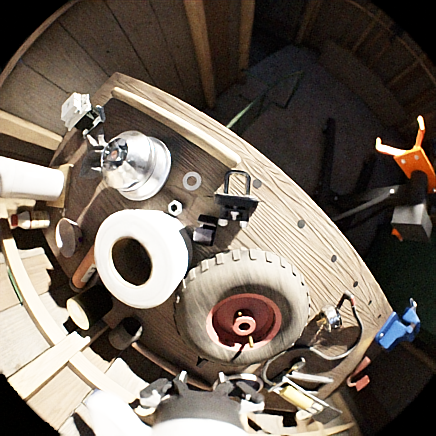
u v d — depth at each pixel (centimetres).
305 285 25.0
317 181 112.5
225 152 27.9
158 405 8.2
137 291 21.3
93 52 22.7
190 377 29.8
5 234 18.1
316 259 30.2
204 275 24.3
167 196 31.5
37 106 19.8
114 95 29.6
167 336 32.4
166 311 32.2
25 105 14.8
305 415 24.5
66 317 28.0
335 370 30.2
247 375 30.3
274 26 92.0
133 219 21.1
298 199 30.2
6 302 11.1
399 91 59.5
